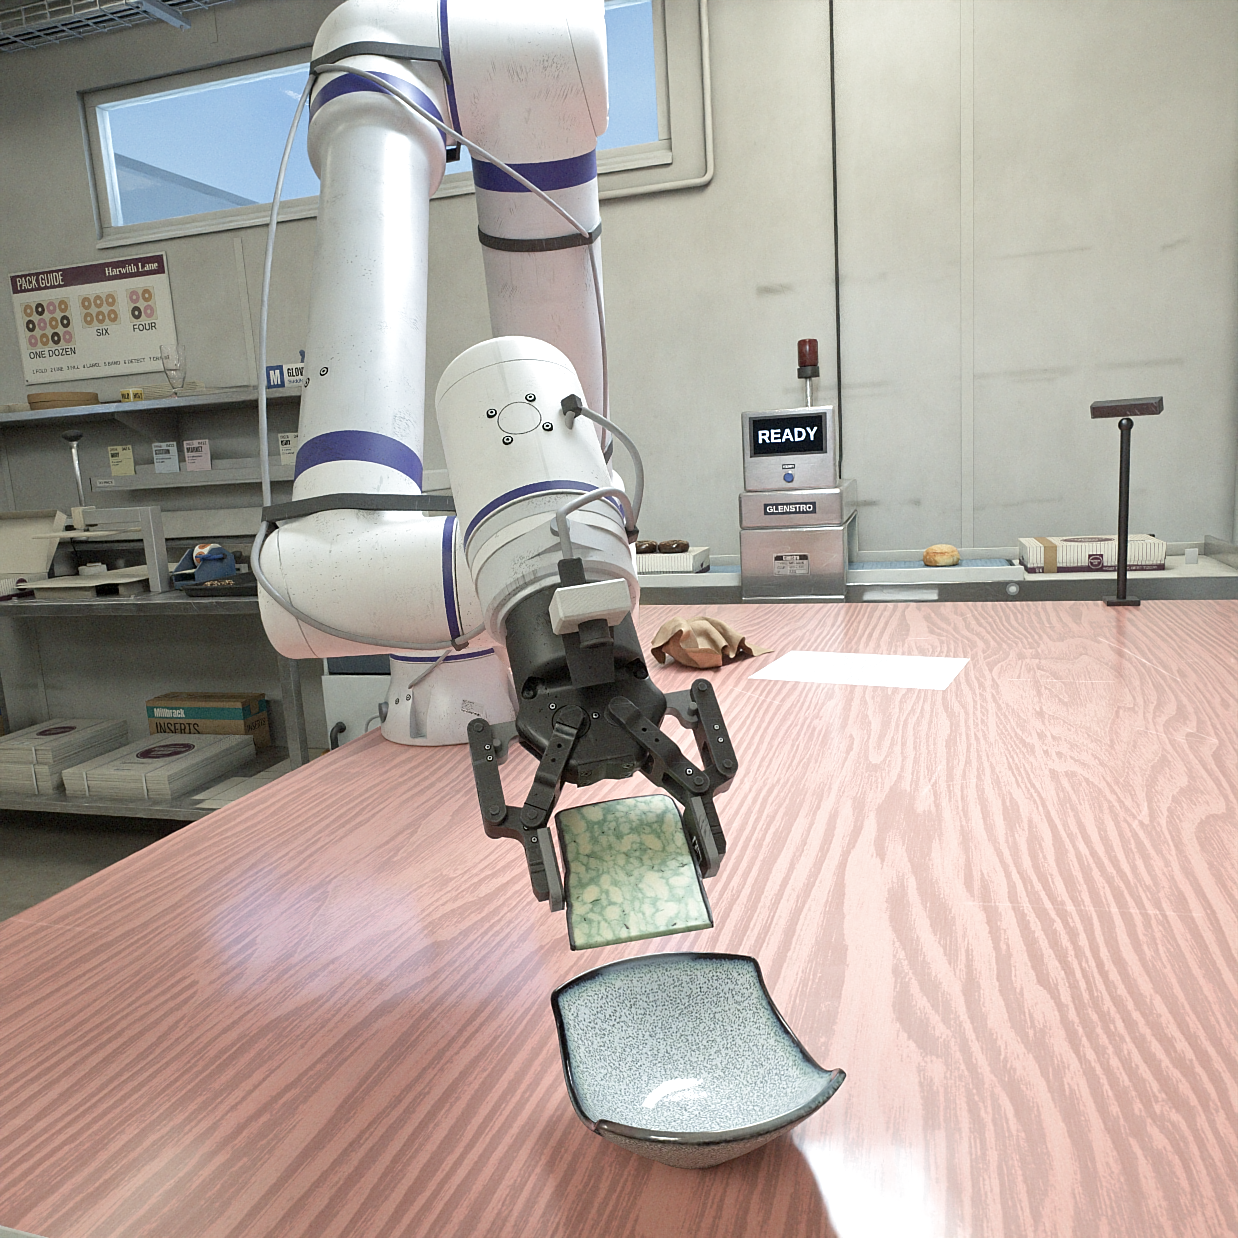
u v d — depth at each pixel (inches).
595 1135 20.97
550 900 19.21
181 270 141.88
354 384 30.02
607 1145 20.64
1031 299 110.89
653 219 121.37
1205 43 102.03
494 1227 18.63
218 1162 20.86
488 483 22.97
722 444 123.82
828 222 115.61
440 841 37.76
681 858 19.77
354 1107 22.38
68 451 153.41
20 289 150.30
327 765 48.36
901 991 25.67
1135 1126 20.24
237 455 144.67
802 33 112.84
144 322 144.94
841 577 96.87
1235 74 101.76
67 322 148.88
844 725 49.69
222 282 140.29
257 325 139.89
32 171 146.21
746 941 28.74
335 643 28.06
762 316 119.66
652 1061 22.21
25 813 152.40
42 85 143.11
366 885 34.21
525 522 22.09
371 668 113.38
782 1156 20.01
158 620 154.18
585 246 41.19
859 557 115.45
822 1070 19.85
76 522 124.41
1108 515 112.52
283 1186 20.04
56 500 155.79
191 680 154.39
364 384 30.09
